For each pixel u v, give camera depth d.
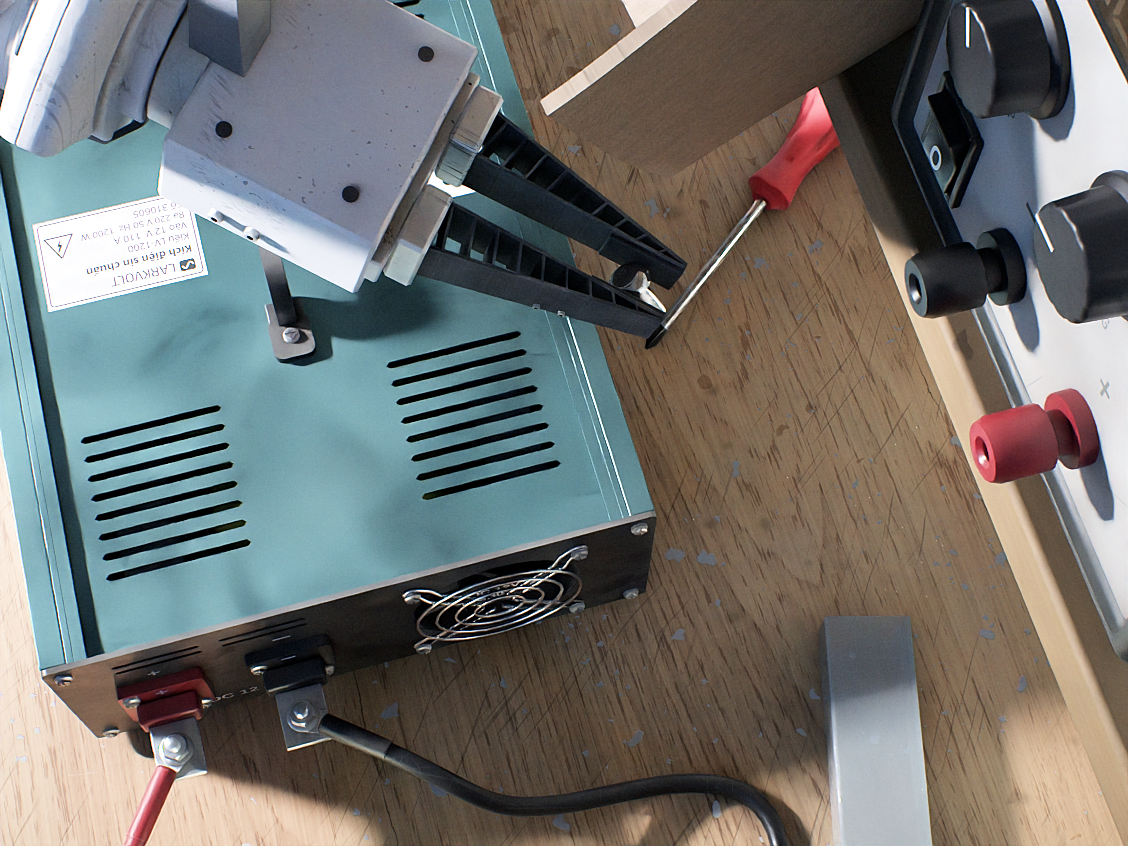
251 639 0.736
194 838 0.788
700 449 0.866
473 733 0.808
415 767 0.743
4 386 0.758
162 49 0.648
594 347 0.768
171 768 0.745
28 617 0.829
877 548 0.846
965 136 0.352
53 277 0.784
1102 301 0.289
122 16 0.611
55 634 0.713
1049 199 0.325
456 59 0.680
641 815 0.794
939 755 0.806
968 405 0.374
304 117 0.656
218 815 0.792
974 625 0.831
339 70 0.666
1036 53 0.303
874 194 0.400
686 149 0.371
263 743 0.805
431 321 0.777
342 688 0.816
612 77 0.326
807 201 0.924
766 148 0.937
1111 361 0.316
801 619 0.831
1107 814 0.796
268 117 0.653
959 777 0.802
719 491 0.857
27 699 0.813
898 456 0.866
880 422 0.873
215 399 0.761
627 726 0.810
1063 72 0.303
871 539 0.848
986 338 0.365
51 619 0.716
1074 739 0.809
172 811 0.793
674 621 0.831
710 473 0.861
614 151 0.352
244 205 0.660
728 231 0.916
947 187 0.366
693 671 0.821
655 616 0.831
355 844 0.787
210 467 0.749
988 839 0.791
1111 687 0.346
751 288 0.903
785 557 0.844
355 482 0.746
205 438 0.753
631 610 0.833
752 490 0.858
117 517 0.738
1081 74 0.300
